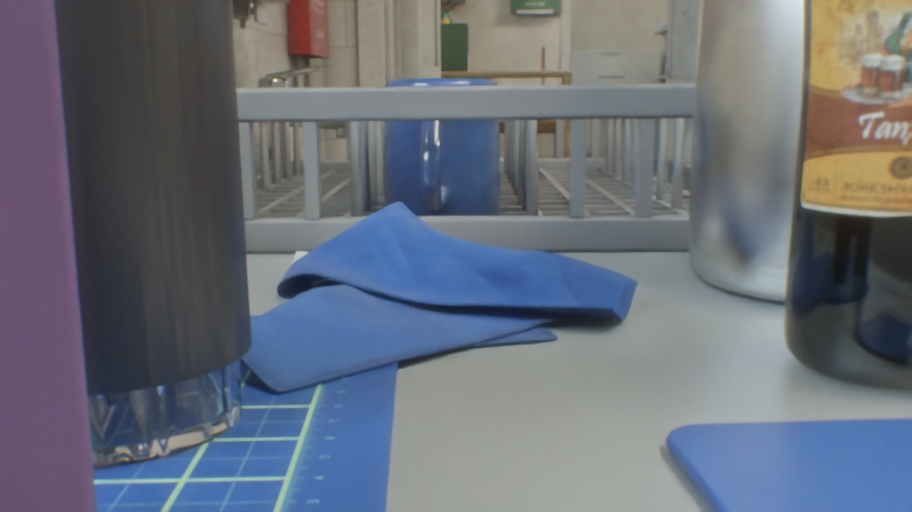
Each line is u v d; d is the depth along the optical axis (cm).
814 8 27.8
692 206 43.3
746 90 38.6
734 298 41.1
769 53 37.6
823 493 20.0
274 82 127.7
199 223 22.3
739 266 39.9
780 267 38.5
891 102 25.9
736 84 39.1
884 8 25.6
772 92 37.6
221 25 22.8
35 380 12.4
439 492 21.3
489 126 59.9
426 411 26.8
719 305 39.8
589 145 760.9
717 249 41.0
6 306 12.0
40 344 12.3
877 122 26.2
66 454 12.8
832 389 28.4
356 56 194.3
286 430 24.5
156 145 21.1
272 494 20.6
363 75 193.5
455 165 58.8
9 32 11.6
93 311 21.0
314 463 22.3
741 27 38.7
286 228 53.4
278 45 153.6
